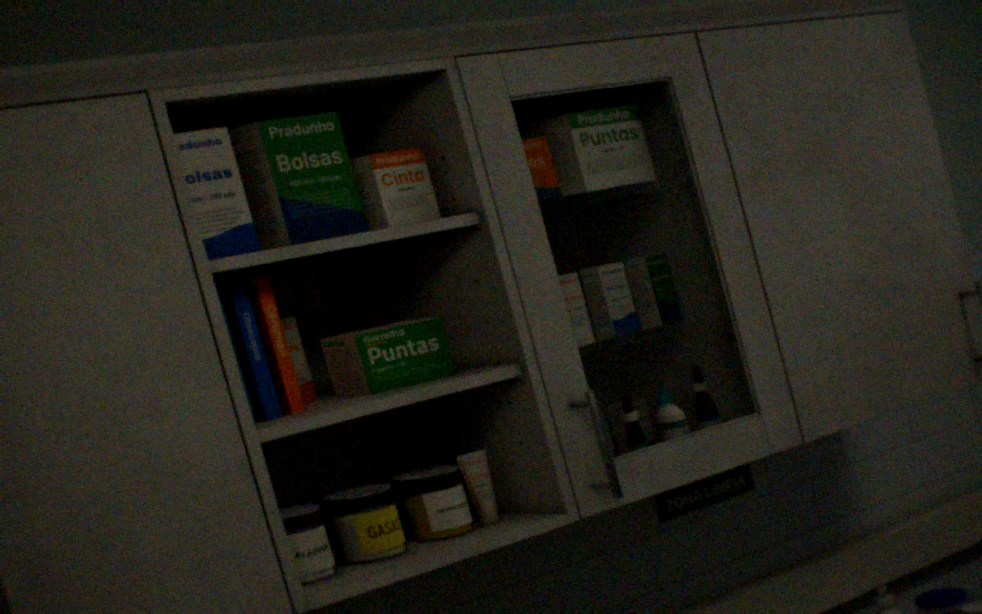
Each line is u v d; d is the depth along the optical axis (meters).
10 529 1.937
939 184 3.039
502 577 2.776
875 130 2.948
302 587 2.234
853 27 2.947
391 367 2.382
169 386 2.082
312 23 2.690
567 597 2.852
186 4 2.556
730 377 2.793
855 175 2.902
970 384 3.025
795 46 2.849
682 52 2.685
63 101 2.058
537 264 2.456
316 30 2.693
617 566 2.926
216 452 2.110
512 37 2.466
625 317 2.685
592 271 2.670
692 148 2.673
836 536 3.267
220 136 2.238
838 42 2.918
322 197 2.304
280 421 2.218
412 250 2.529
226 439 2.121
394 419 2.642
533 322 2.439
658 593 2.975
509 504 2.512
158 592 2.039
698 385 2.751
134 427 2.047
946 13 3.690
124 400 2.043
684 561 3.021
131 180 2.083
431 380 2.412
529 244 2.451
